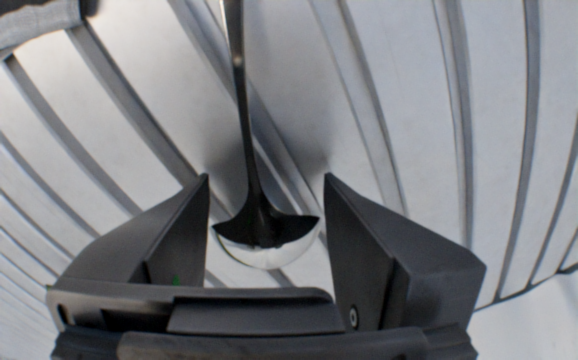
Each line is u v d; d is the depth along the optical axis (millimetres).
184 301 55
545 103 124
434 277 67
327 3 101
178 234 89
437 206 166
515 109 125
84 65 89
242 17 80
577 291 275
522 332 269
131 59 92
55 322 51
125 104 108
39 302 211
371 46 102
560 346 238
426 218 172
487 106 124
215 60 106
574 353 222
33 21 61
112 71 102
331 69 107
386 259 75
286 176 152
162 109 109
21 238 147
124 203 144
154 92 103
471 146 142
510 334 271
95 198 134
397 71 110
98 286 53
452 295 69
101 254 64
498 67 110
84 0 72
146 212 88
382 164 158
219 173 134
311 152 132
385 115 123
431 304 69
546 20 94
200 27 101
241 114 98
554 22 94
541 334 260
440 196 161
